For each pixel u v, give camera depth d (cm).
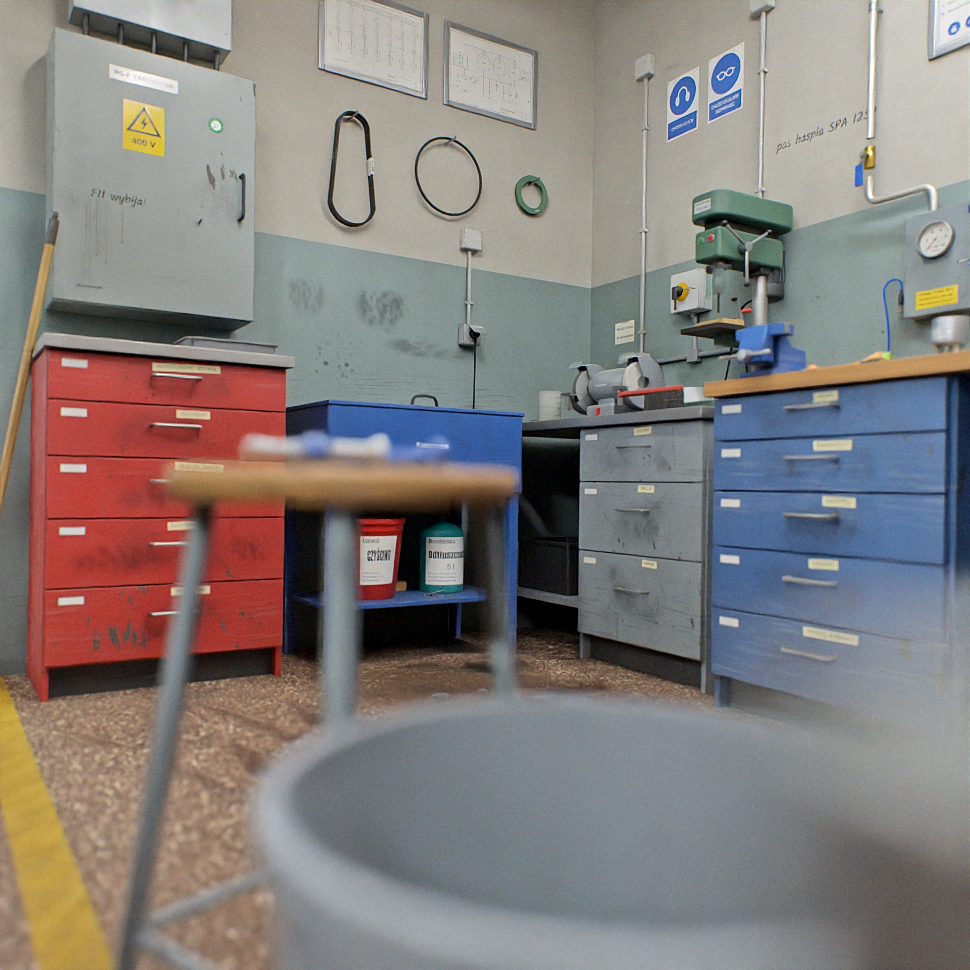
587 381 329.9
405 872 55.4
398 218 343.1
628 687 266.5
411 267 346.3
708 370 334.7
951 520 188.8
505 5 369.2
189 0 288.4
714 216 282.2
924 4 264.9
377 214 338.3
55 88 260.8
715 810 57.1
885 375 197.2
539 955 28.0
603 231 388.1
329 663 66.8
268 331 315.6
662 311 356.1
